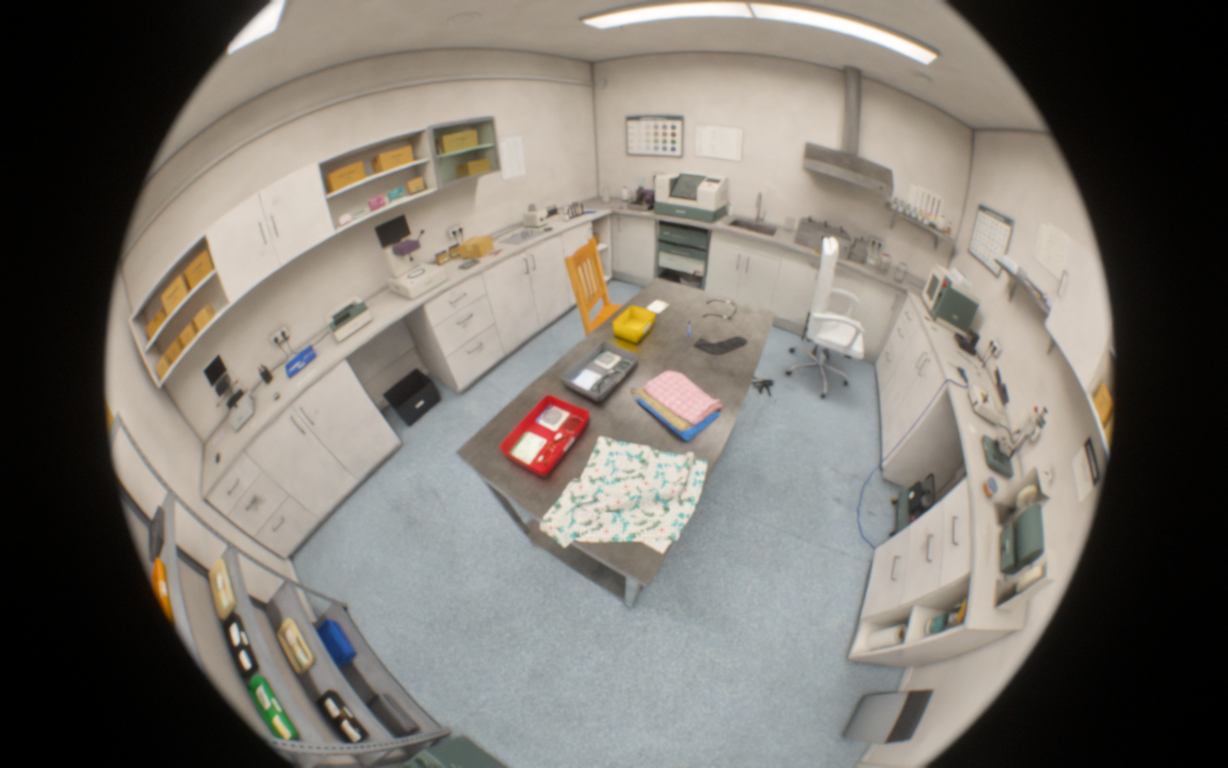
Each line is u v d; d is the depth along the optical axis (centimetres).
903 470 144.4
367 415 163.0
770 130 216.2
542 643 111.0
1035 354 50.9
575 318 314.6
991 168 64.0
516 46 163.6
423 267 192.3
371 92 107.1
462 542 150.0
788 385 232.8
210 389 82.2
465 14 82.2
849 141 164.9
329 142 106.4
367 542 141.0
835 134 180.5
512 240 244.7
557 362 123.0
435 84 143.6
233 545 46.0
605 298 236.2
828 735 46.6
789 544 140.5
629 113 277.2
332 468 144.7
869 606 90.3
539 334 296.4
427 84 138.6
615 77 250.7
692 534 153.0
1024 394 59.5
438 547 146.1
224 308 73.8
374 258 180.0
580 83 252.1
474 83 168.6
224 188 51.7
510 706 82.9
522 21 113.9
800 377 239.0
